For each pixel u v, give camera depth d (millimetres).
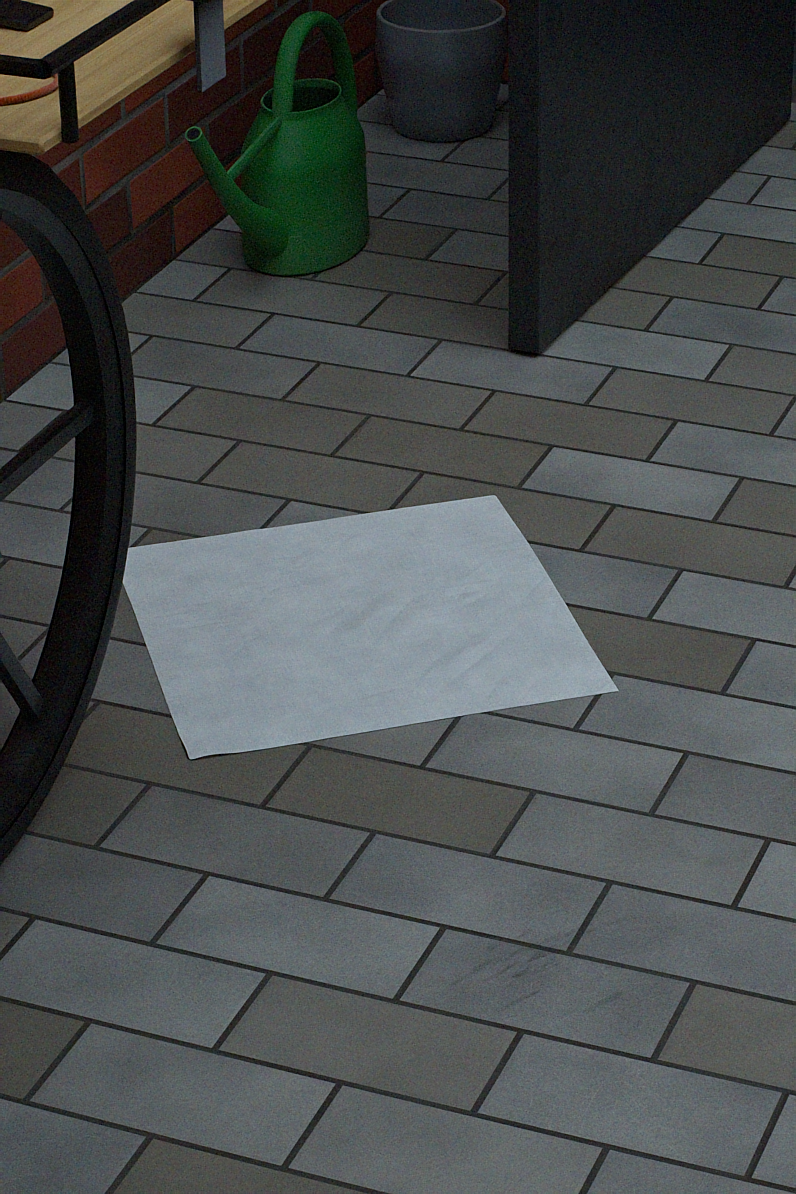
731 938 2391
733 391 3301
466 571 2927
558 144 3282
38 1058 2246
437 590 2893
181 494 3072
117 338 2480
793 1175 2134
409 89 3939
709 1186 2123
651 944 2383
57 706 2525
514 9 3162
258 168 3516
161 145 3530
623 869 2476
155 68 2027
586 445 3178
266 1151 2154
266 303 3508
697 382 3321
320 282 3565
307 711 2693
